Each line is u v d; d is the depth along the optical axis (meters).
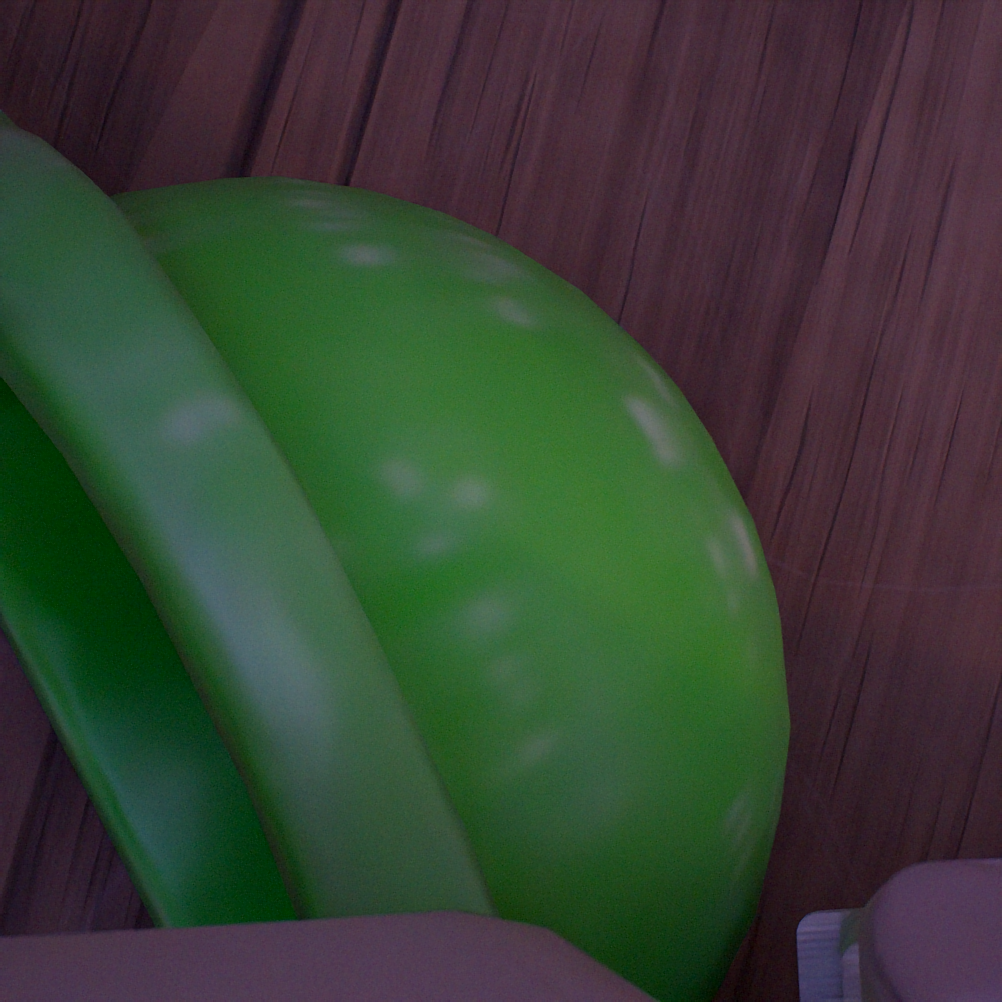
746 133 0.140
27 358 0.082
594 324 0.098
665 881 0.090
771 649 0.098
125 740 0.128
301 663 0.077
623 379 0.096
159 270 0.084
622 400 0.094
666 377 0.103
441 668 0.083
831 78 0.140
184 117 0.138
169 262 0.091
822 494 0.140
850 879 0.140
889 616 0.140
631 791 0.088
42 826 0.137
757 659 0.096
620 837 0.088
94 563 0.126
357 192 0.101
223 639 0.077
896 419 0.140
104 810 0.129
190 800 0.128
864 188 0.140
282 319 0.088
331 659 0.077
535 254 0.139
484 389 0.089
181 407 0.080
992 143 0.141
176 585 0.078
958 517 0.140
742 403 0.139
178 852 0.127
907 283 0.140
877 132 0.140
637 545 0.090
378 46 0.138
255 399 0.086
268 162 0.138
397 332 0.089
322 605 0.078
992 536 0.140
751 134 0.140
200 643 0.077
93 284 0.083
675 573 0.091
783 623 0.139
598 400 0.093
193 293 0.089
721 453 0.139
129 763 0.128
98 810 0.132
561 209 0.139
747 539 0.100
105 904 0.137
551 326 0.095
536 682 0.085
